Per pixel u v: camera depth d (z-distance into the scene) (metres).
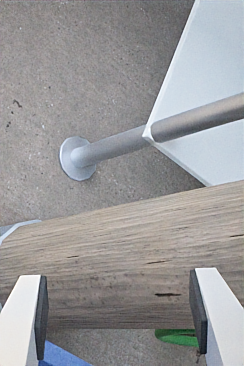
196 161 1.327
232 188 0.850
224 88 1.381
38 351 0.230
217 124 1.157
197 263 0.845
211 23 1.378
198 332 0.231
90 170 1.508
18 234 1.247
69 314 1.123
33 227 1.230
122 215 1.004
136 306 0.972
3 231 1.306
